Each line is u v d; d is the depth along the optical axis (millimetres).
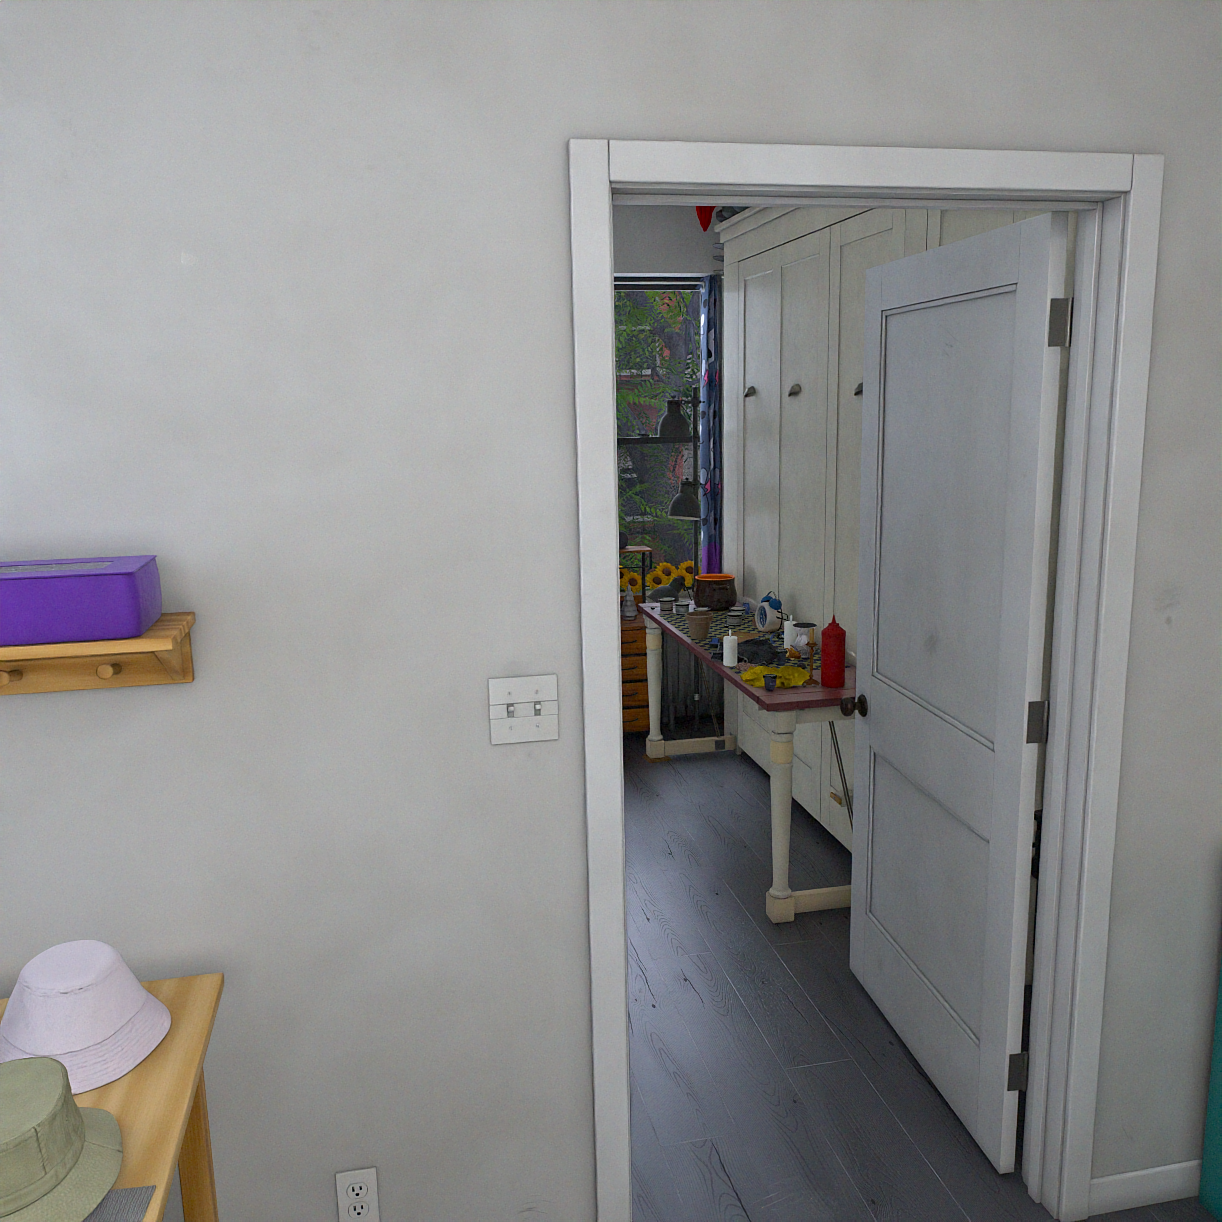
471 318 1707
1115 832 2139
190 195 1593
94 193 1567
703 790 4823
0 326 1573
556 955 1939
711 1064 2843
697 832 4359
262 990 1838
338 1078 1896
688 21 1692
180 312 1619
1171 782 2145
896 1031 2946
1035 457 2114
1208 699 2127
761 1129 2587
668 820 4489
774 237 4401
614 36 1674
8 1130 1221
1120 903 2173
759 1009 3093
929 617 2642
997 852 2342
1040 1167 2318
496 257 1698
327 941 1846
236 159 1597
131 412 1630
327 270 1650
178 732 1731
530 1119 1988
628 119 1701
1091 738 2079
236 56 1572
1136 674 2082
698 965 3339
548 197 1697
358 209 1643
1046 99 1835
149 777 1734
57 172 1552
